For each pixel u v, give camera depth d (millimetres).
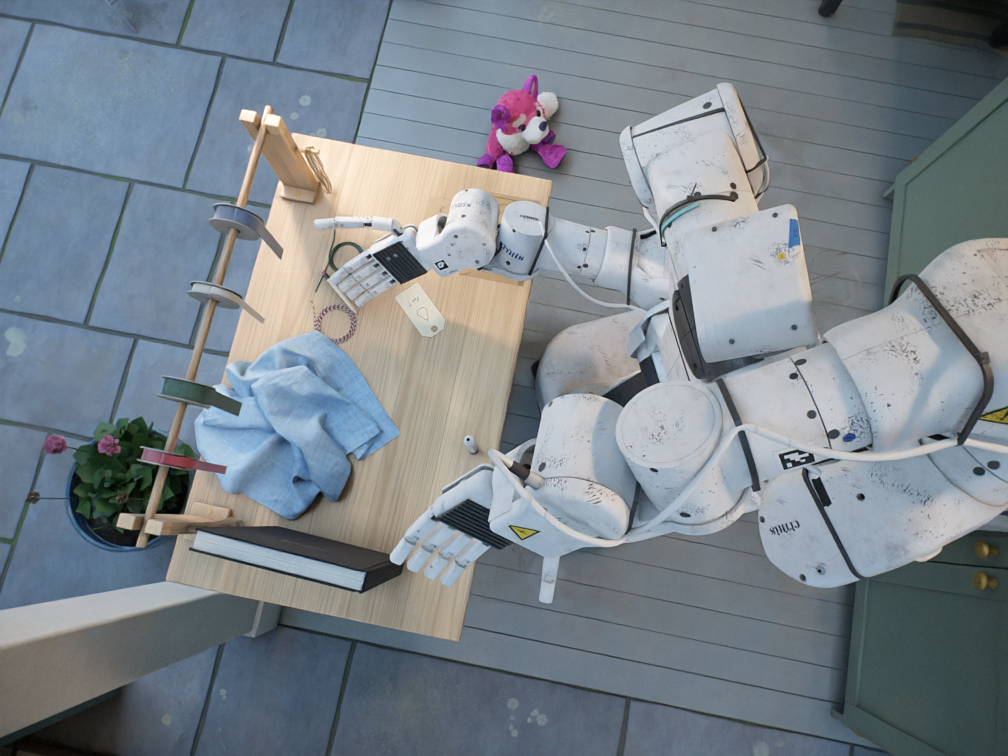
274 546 853
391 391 1191
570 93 2191
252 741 1822
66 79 2194
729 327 616
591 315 2051
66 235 2092
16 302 2051
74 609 1082
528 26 2237
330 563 842
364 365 1200
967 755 1296
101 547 1650
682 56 2219
